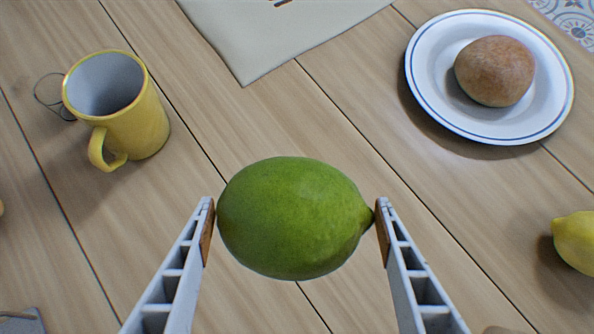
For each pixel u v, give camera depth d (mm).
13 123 483
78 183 452
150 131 428
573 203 443
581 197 446
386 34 538
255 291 406
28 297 403
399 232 168
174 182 453
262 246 166
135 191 448
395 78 509
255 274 413
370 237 428
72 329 391
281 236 162
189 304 148
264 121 484
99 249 423
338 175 178
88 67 412
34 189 449
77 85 410
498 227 432
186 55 523
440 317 133
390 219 172
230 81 507
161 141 458
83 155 466
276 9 554
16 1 561
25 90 502
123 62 420
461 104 489
